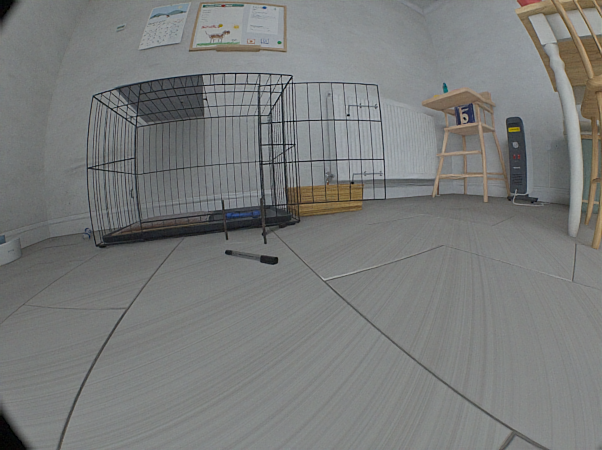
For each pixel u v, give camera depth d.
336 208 0.974
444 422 0.075
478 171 1.618
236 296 0.271
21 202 0.361
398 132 1.398
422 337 0.169
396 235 0.540
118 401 0.071
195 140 1.027
